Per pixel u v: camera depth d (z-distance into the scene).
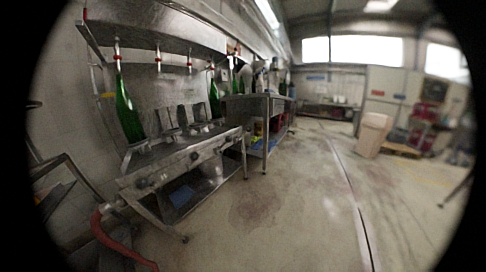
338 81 3.361
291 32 3.554
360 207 0.425
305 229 0.421
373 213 0.340
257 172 1.005
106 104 0.250
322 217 0.465
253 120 1.864
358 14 1.465
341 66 3.017
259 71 0.669
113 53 0.201
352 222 0.359
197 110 0.727
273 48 2.096
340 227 0.363
